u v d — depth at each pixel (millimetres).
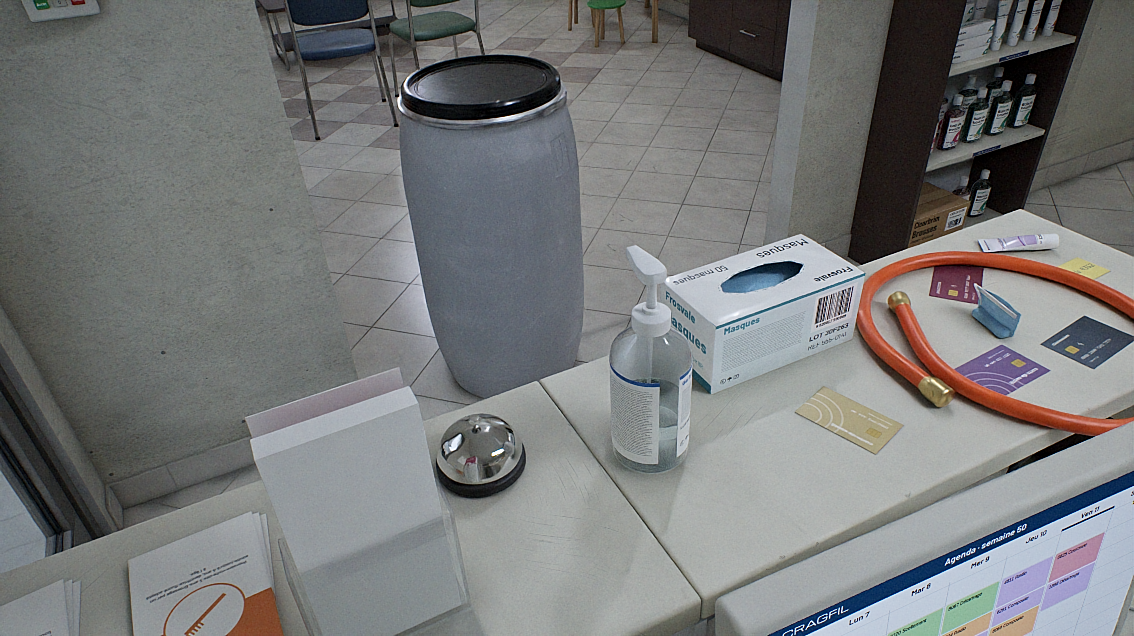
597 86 4841
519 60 2202
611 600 612
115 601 639
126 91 1678
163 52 1672
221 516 706
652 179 3713
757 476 709
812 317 814
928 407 772
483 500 703
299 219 1985
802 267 833
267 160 1877
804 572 522
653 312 644
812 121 2615
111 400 2005
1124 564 660
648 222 3365
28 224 1723
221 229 1911
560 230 2147
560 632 592
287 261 2027
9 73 1576
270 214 1946
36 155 1665
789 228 2829
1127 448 598
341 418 483
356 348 2726
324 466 483
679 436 698
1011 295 920
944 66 2413
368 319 2870
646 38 5624
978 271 963
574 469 728
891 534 544
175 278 1921
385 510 525
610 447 749
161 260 1885
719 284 815
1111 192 3347
